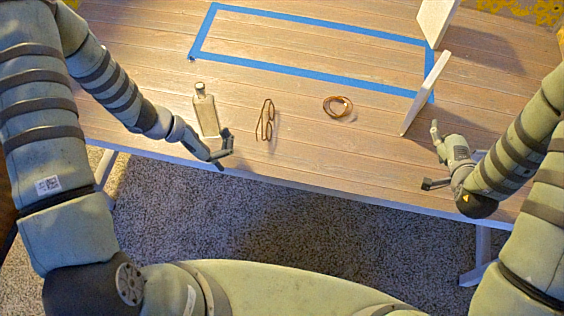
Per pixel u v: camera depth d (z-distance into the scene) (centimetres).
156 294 46.1
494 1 125.3
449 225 176.1
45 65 43.1
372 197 97.1
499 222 94.0
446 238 173.1
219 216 177.6
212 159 92.1
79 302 38.3
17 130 40.1
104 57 63.8
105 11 128.4
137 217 176.7
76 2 128.0
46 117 41.3
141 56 118.2
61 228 39.0
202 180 186.1
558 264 33.1
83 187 42.7
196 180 186.0
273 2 130.1
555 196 34.6
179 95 111.1
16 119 40.0
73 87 112.5
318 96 111.3
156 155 103.9
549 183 35.6
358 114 108.5
